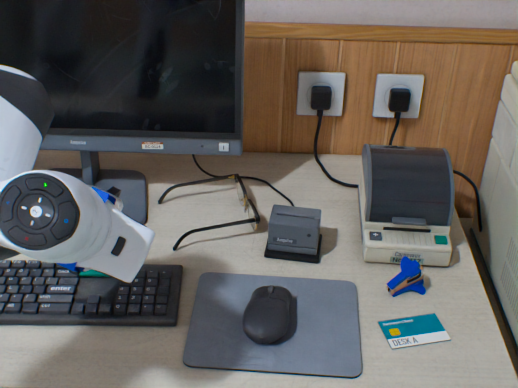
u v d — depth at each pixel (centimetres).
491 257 128.9
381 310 104.9
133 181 129.6
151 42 110.1
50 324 100.5
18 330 99.8
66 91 114.7
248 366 94.8
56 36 109.8
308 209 114.5
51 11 107.7
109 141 119.6
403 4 126.7
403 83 132.5
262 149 141.8
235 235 118.9
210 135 118.4
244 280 109.0
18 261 109.2
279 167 136.9
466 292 108.6
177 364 95.4
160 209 124.6
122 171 132.3
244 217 123.2
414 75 131.8
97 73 113.0
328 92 131.1
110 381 92.7
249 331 97.1
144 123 117.5
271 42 130.0
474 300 107.1
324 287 108.1
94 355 96.3
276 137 140.3
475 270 112.9
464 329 102.0
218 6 106.9
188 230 119.8
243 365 95.0
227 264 112.7
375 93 133.8
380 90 133.3
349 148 141.3
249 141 140.9
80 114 116.9
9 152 70.7
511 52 130.4
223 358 95.9
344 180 133.6
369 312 104.5
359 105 136.3
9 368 94.1
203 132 118.2
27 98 71.0
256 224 117.9
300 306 104.6
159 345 98.1
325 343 98.6
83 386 91.9
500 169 125.4
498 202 126.0
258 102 136.4
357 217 124.0
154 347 97.8
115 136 119.1
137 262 81.2
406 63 131.7
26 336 98.9
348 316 103.1
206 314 102.8
